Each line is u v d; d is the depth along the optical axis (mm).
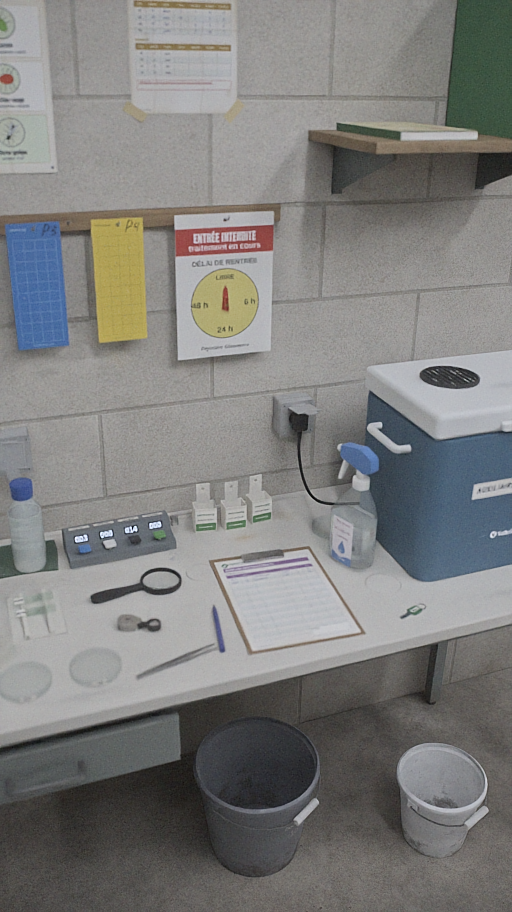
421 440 1573
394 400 1653
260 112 1617
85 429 1766
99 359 1712
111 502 1861
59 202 1556
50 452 1759
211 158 1622
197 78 1549
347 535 1681
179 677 1403
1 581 1653
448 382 1646
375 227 1808
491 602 1614
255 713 2294
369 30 1625
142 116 1541
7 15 1395
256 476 1871
